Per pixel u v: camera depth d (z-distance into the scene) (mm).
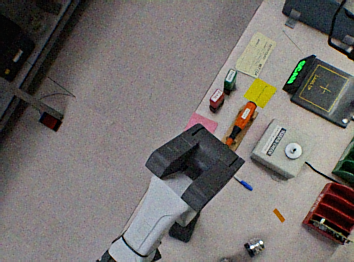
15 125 1757
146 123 1635
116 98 1673
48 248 1666
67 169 1685
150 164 252
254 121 651
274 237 626
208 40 1618
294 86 605
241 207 641
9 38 1398
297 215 623
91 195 1652
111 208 1628
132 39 1686
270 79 653
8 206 1723
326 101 620
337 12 407
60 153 1699
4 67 1454
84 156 1676
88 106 1696
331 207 562
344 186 561
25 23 1527
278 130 588
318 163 624
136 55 1675
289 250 620
